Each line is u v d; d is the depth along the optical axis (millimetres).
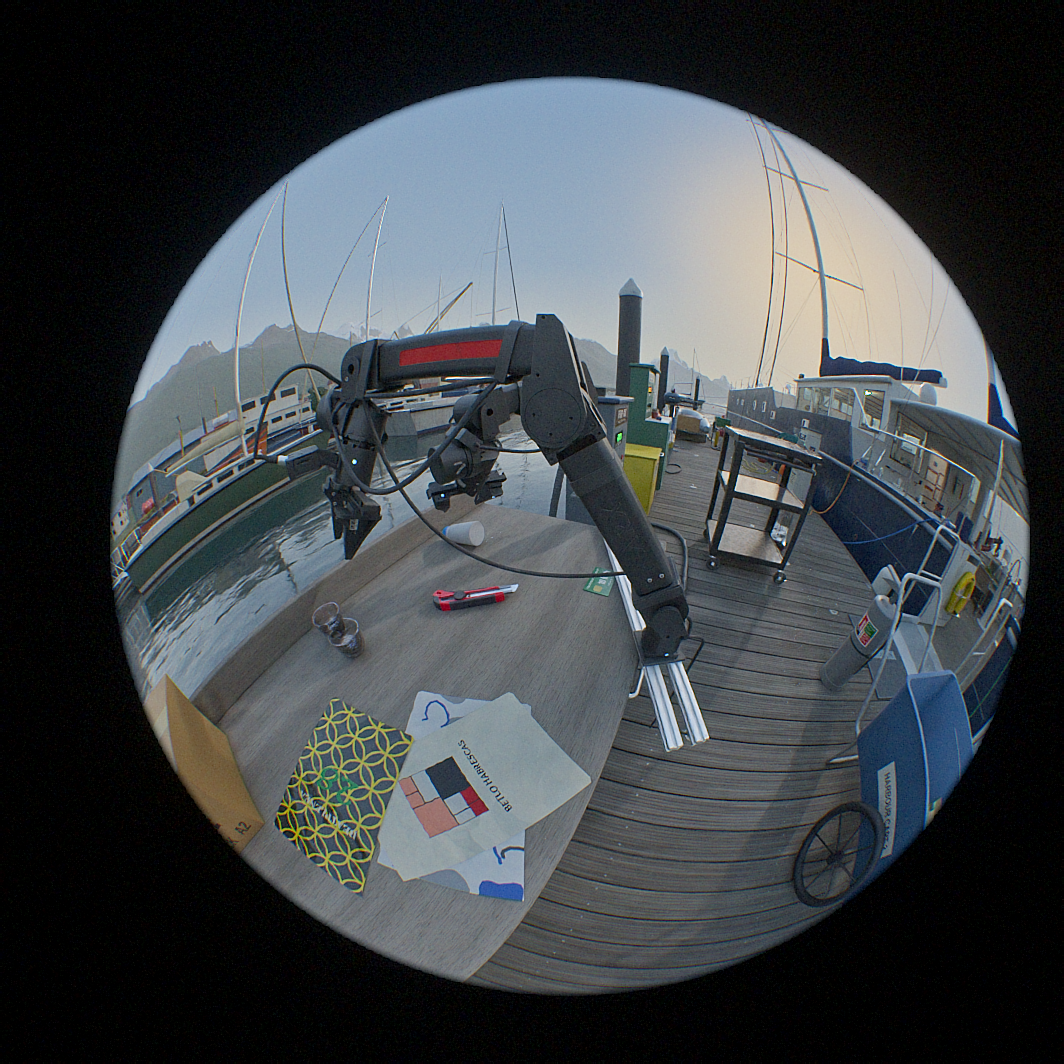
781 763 704
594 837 581
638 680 484
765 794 599
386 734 261
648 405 2895
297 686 271
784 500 1609
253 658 240
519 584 569
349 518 254
